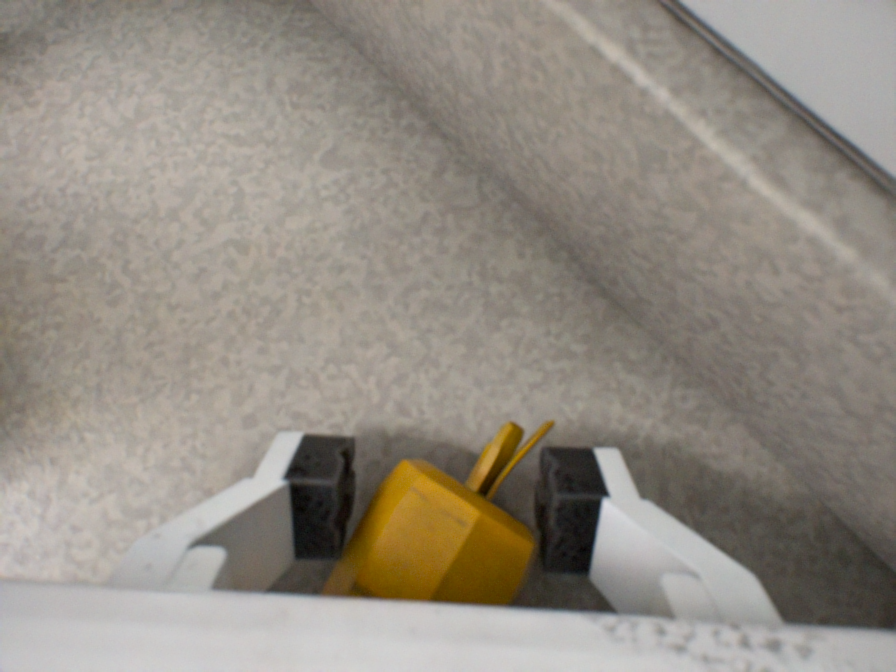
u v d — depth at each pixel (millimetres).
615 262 127
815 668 58
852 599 123
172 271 139
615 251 124
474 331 137
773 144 83
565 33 92
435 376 134
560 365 135
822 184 82
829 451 112
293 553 103
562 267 142
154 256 140
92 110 151
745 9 78
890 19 66
